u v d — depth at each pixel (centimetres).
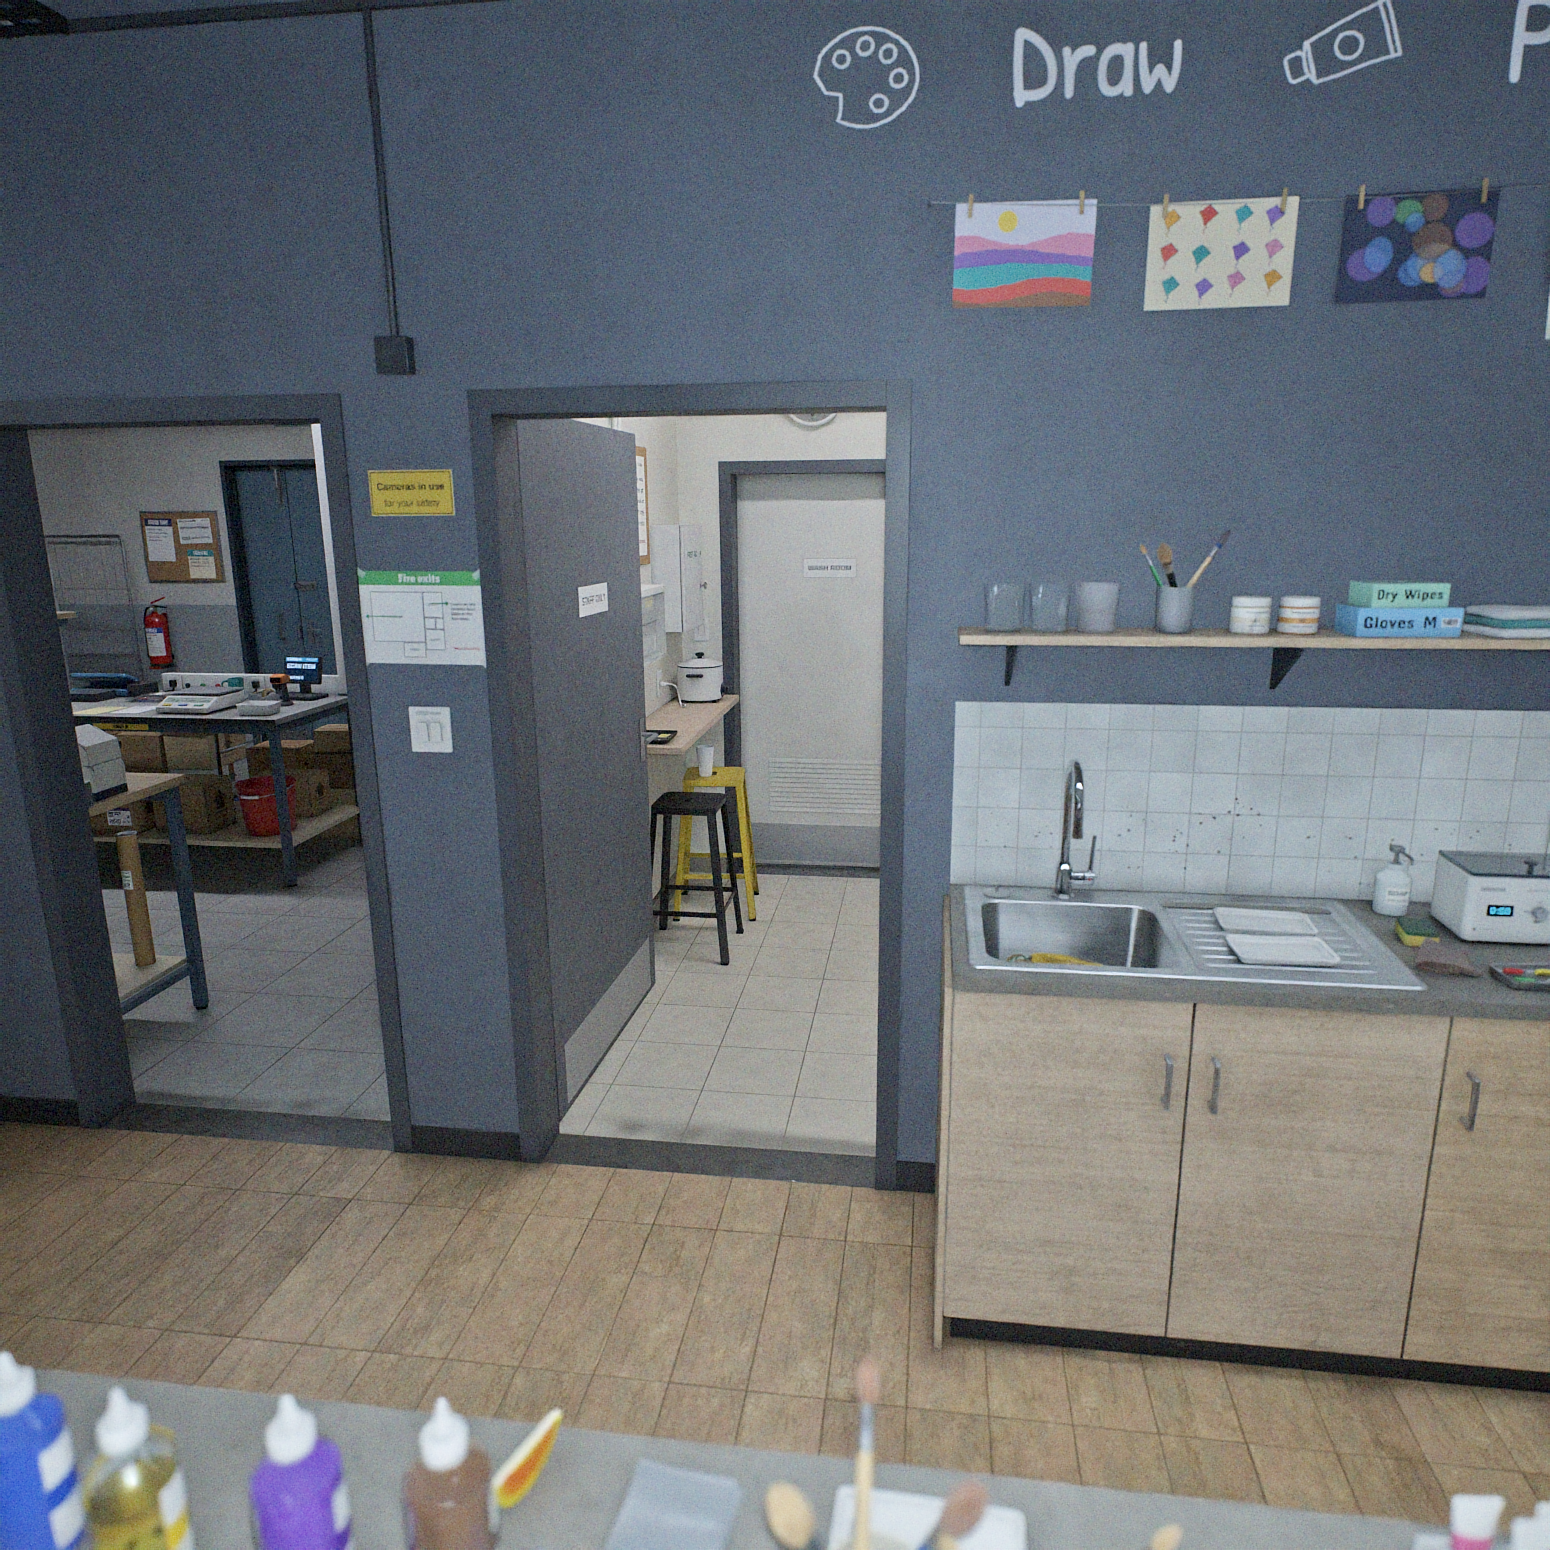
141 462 763.1
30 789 303.7
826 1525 98.8
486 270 254.6
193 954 402.2
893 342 245.8
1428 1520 197.9
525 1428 109.6
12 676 296.2
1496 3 215.6
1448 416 233.7
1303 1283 222.7
